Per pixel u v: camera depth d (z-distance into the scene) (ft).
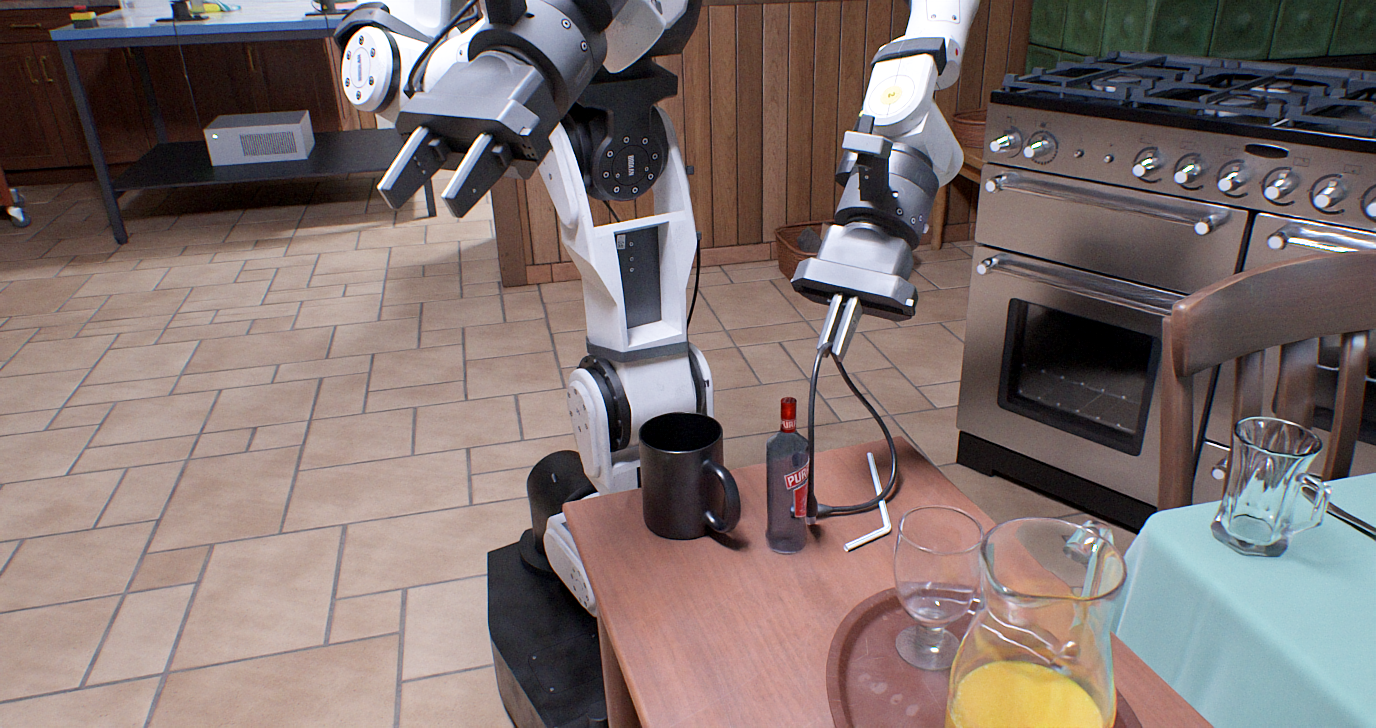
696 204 11.914
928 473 3.420
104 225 14.394
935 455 8.002
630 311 4.374
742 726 2.376
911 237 3.101
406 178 2.261
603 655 3.441
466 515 7.313
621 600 2.817
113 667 5.887
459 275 12.172
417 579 6.619
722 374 9.457
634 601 2.812
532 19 2.342
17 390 9.382
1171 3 9.891
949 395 8.975
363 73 3.010
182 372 9.710
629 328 4.405
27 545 7.052
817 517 3.184
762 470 3.456
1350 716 2.206
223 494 7.633
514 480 7.752
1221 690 2.578
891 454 3.307
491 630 5.306
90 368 9.831
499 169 2.261
